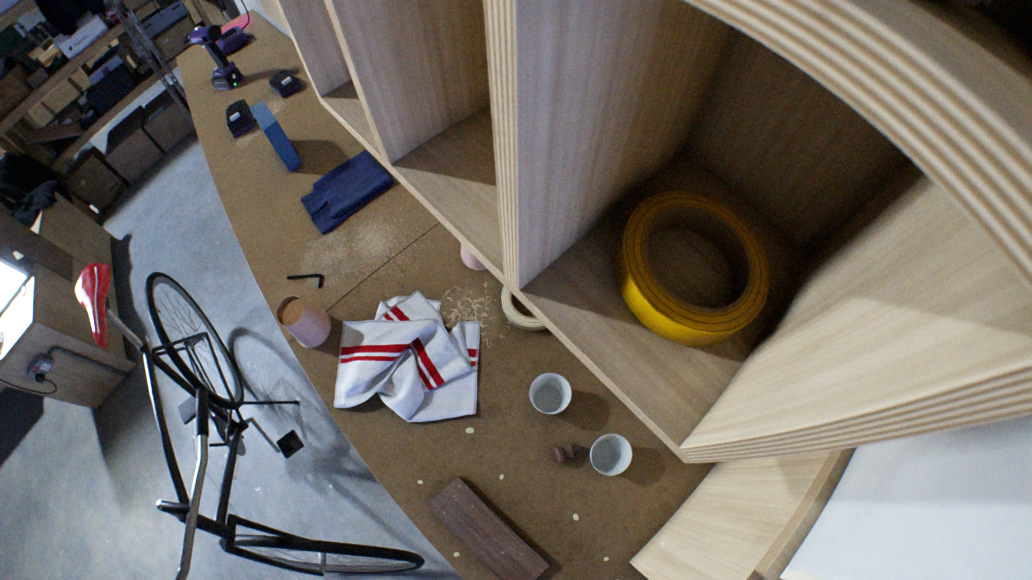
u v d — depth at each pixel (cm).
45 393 100.6
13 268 88.2
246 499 128.2
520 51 10.2
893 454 22.0
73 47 121.6
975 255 6.0
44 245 111.8
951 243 7.4
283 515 126.6
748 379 19.5
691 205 25.4
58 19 102.6
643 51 14.7
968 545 10.3
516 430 59.3
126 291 173.1
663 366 23.2
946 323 6.1
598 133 17.6
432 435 59.1
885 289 10.6
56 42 109.2
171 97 210.5
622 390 22.7
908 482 18.2
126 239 191.3
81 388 125.2
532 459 57.3
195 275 176.1
